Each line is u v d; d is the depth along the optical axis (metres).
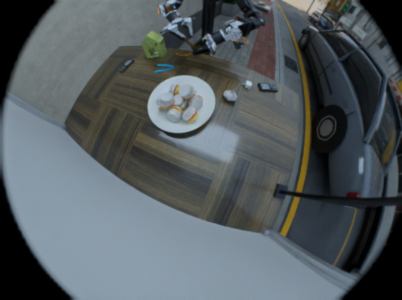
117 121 0.481
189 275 0.114
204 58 0.602
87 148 0.436
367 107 0.491
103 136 0.459
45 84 0.235
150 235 0.190
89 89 0.525
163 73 0.559
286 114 0.542
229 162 0.467
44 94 0.255
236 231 0.375
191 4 1.147
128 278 0.063
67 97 0.470
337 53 0.904
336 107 0.964
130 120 0.486
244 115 0.521
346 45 0.625
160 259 0.131
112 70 0.565
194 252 0.187
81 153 0.372
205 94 0.510
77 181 0.190
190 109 0.433
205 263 0.158
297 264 0.151
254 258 0.199
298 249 0.201
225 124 0.504
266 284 0.099
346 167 0.703
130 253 0.112
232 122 0.509
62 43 0.210
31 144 0.093
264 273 0.135
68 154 0.264
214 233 0.315
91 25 0.328
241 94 0.549
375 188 0.374
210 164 0.461
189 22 0.353
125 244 0.125
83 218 0.111
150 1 0.603
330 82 1.081
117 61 0.588
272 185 0.452
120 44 0.714
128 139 0.464
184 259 0.154
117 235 0.135
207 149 0.475
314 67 1.505
